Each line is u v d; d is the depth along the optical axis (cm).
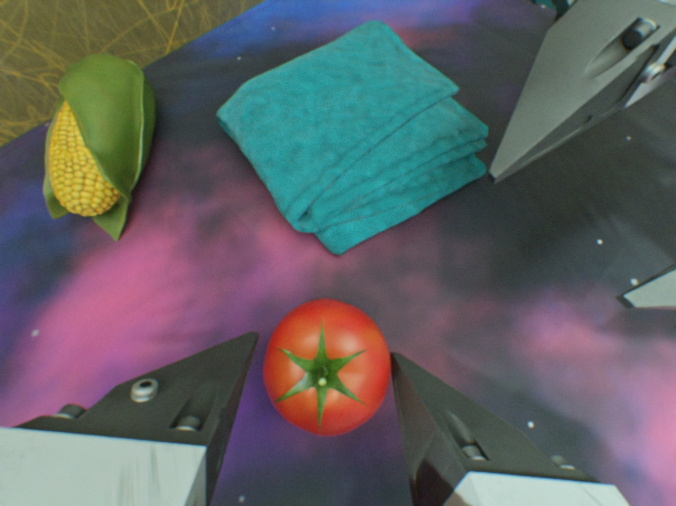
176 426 7.1
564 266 20.4
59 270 20.8
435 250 21.0
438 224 21.8
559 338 18.6
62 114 18.6
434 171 21.2
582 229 21.4
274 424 17.0
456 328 18.9
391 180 20.0
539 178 23.2
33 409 17.5
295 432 16.9
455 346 18.5
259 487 15.9
